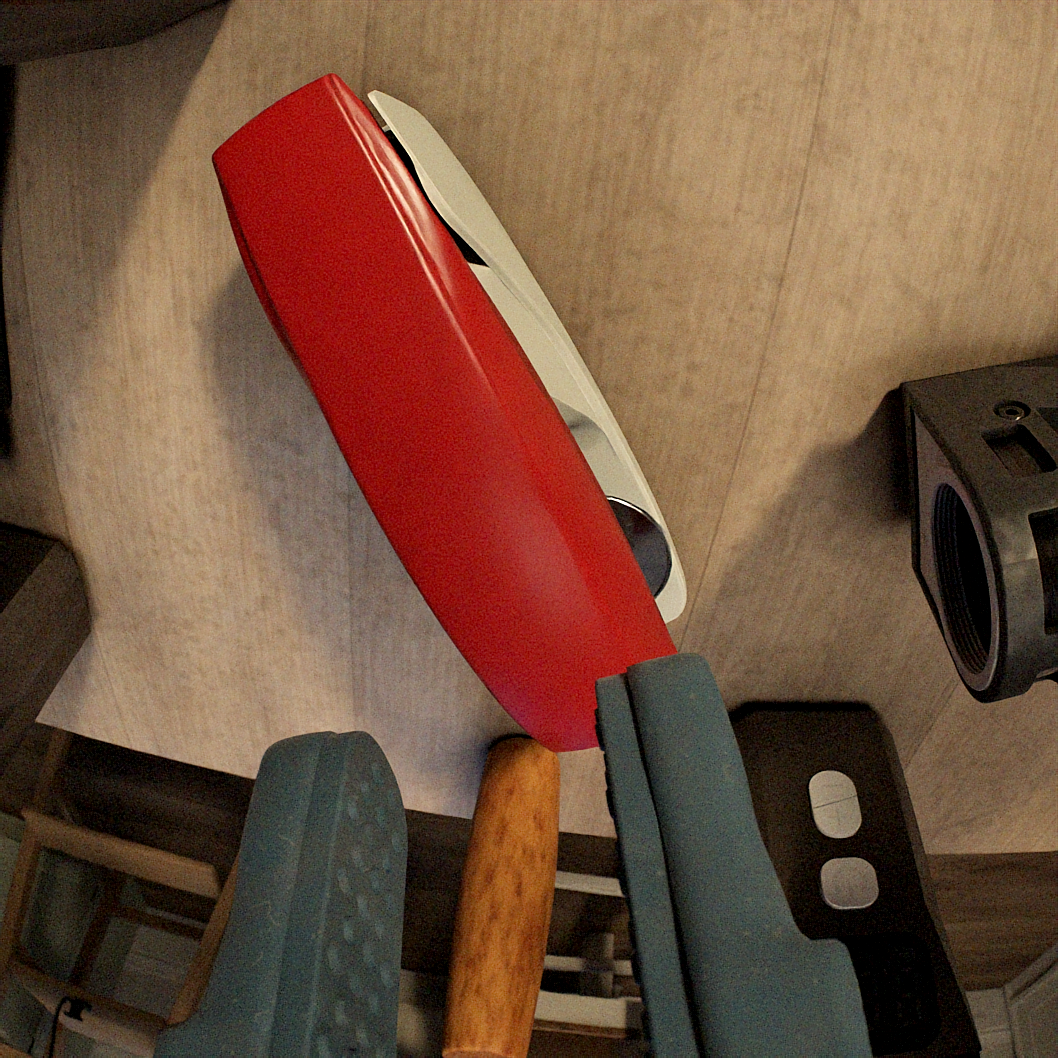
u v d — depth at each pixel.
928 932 0.151
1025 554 0.106
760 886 0.052
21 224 0.156
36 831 1.194
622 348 0.165
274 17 0.129
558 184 0.146
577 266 0.155
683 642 0.208
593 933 1.716
